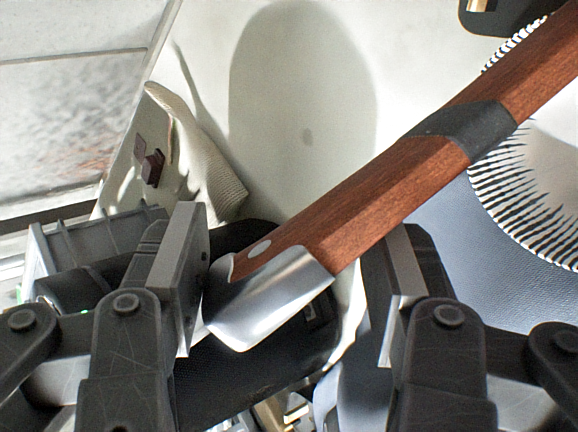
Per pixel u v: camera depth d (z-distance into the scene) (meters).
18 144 0.674
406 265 0.094
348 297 0.351
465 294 0.233
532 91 0.091
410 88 0.266
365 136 0.302
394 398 0.087
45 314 0.088
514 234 0.191
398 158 0.104
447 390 0.067
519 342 0.079
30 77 0.552
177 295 0.095
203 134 0.449
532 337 0.074
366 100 0.295
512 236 0.191
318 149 0.341
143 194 0.635
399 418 0.061
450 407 0.059
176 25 0.463
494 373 0.074
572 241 0.185
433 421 0.058
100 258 0.523
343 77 0.306
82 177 0.861
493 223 0.230
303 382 0.426
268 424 0.426
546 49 0.091
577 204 0.194
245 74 0.391
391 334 0.093
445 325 0.077
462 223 0.245
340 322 0.365
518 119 0.093
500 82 0.096
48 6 0.463
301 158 0.359
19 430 0.087
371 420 0.267
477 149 0.094
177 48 0.472
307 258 0.102
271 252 0.112
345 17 0.292
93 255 0.522
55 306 0.308
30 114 0.620
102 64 0.586
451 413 0.058
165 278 0.097
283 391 0.459
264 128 0.387
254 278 0.105
